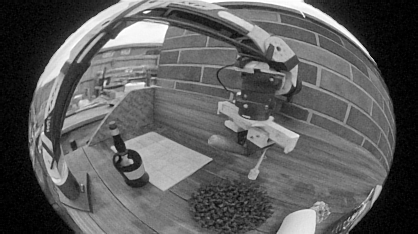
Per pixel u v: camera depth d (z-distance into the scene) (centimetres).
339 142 24.9
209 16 10.9
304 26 18.9
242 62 20.1
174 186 29.4
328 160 27.8
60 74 5.9
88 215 13.0
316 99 30.3
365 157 19.0
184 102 45.6
